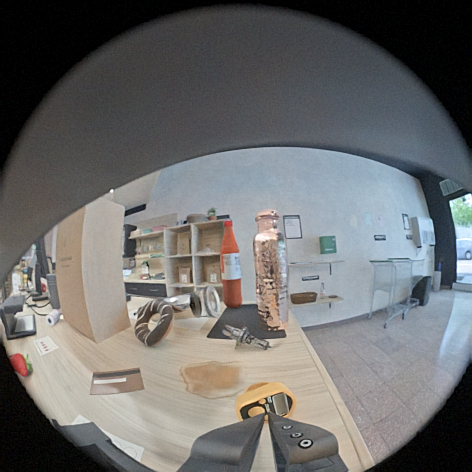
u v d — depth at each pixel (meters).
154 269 2.092
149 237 2.111
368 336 1.166
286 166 1.894
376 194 1.673
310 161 1.846
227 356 0.200
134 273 2.005
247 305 0.475
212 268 1.789
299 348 0.200
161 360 0.172
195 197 2.052
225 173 2.006
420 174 1.198
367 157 1.646
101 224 0.220
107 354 0.142
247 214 1.946
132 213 2.207
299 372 0.142
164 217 2.096
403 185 1.537
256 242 0.292
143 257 1.980
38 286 0.200
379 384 0.448
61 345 0.089
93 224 0.195
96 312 0.184
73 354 0.092
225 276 0.455
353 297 1.711
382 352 0.781
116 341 0.193
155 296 1.715
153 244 2.108
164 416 0.069
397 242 1.593
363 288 1.690
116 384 0.088
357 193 1.733
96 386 0.065
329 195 1.802
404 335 0.789
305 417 0.068
